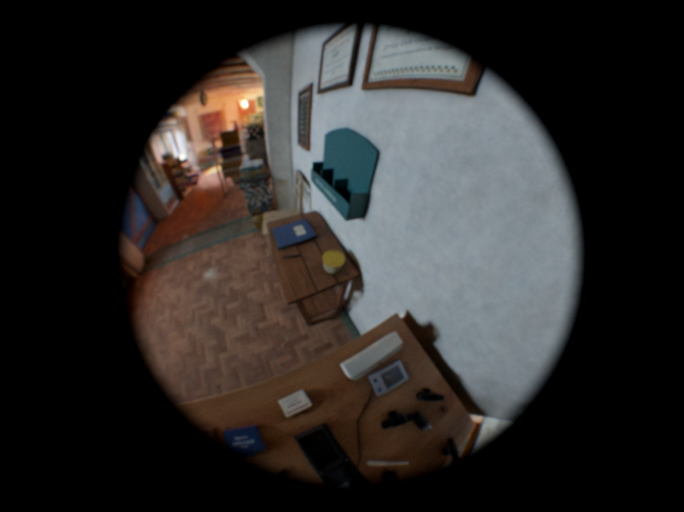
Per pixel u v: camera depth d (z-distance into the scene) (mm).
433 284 422
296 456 175
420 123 269
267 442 186
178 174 1929
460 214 286
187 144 2719
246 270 1511
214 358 833
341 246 997
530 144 105
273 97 903
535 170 116
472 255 286
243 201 2457
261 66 593
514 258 197
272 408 262
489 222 230
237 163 2273
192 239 1630
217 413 195
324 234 1006
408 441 228
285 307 1333
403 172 386
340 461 173
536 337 153
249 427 196
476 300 297
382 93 303
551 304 129
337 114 529
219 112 2939
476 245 271
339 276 801
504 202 189
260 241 1840
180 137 2222
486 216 232
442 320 418
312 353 1098
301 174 1369
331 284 760
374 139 424
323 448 204
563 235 101
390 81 243
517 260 191
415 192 378
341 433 245
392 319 519
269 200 1768
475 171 218
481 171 207
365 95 355
